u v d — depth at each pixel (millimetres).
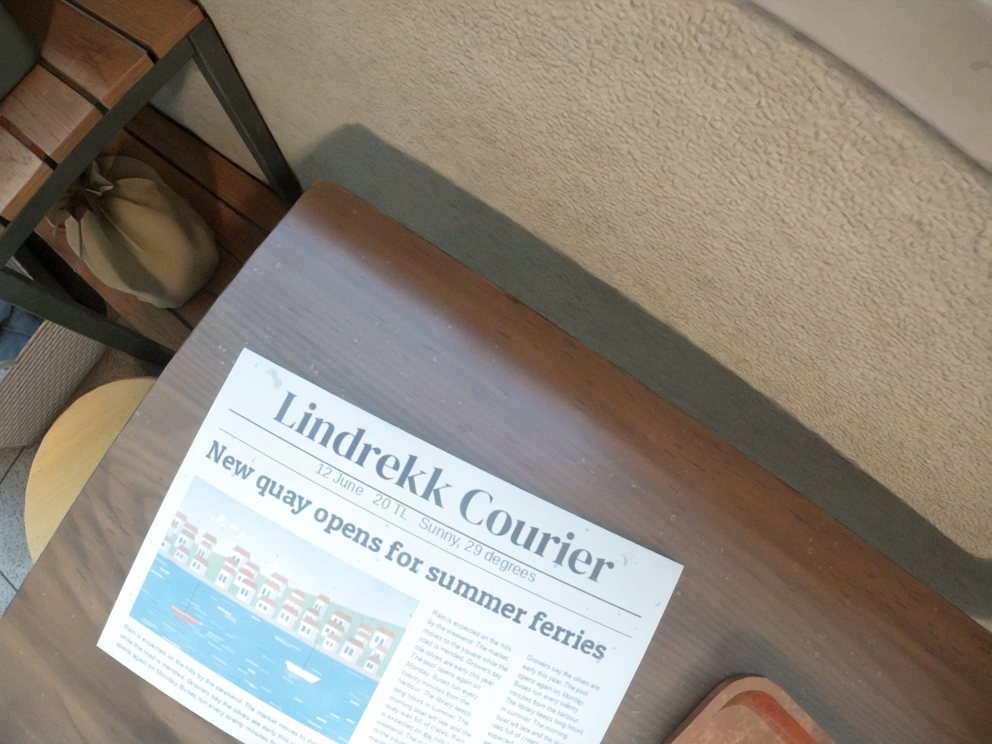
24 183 367
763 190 235
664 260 340
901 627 293
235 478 300
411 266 334
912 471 337
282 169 670
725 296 328
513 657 284
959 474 299
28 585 286
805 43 161
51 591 286
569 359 325
